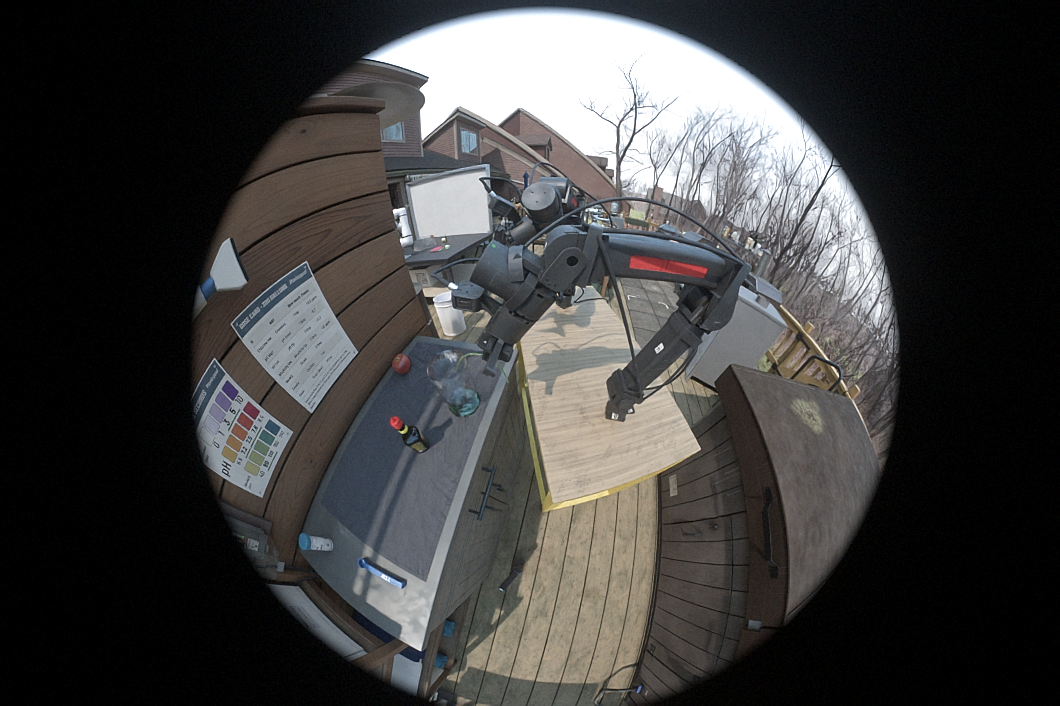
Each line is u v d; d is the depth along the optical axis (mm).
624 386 396
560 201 302
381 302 536
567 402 542
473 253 4224
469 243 2254
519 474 1205
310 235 224
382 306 545
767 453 378
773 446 379
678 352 318
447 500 362
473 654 343
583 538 925
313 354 316
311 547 144
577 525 983
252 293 122
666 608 450
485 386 586
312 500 266
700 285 220
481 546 550
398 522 303
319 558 161
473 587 459
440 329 2199
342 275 361
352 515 279
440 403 536
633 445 456
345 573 170
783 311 1485
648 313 2614
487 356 374
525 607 619
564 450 450
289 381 248
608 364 643
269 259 141
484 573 601
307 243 224
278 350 213
